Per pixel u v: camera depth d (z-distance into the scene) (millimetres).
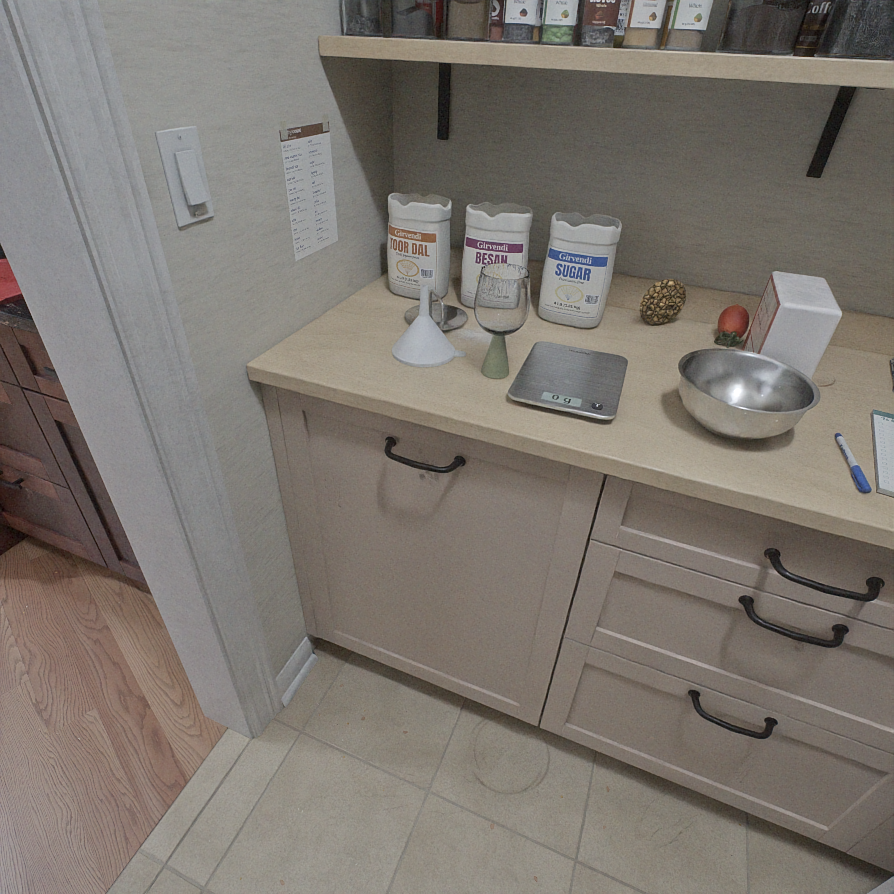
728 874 1142
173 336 777
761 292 1113
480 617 1143
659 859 1159
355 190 1140
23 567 1716
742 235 1073
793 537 764
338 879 1112
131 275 696
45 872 1104
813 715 927
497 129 1136
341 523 1150
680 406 893
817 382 975
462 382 931
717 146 1012
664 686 1030
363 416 951
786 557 794
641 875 1135
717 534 817
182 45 696
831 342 1099
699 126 1006
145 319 732
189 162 738
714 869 1148
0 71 548
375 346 1027
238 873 1114
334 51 918
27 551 1769
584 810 1229
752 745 1037
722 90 967
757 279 1103
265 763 1283
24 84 547
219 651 1117
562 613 1028
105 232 651
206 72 738
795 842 1193
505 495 935
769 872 1147
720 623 907
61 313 719
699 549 841
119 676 1441
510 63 833
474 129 1153
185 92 716
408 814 1209
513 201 1201
